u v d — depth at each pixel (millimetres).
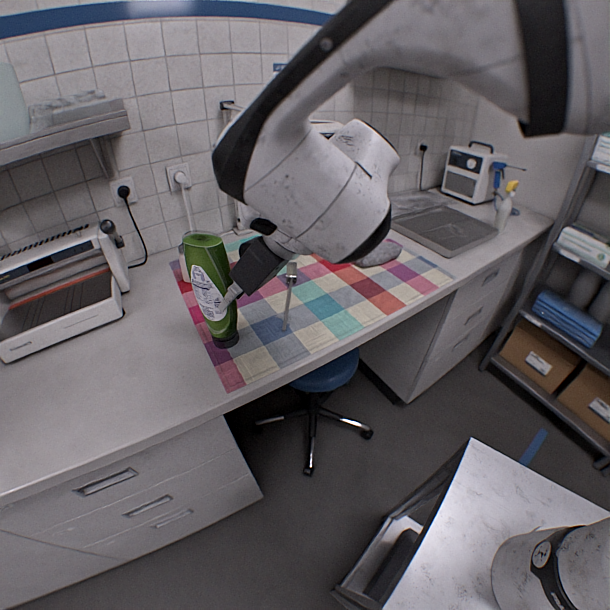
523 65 83
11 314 553
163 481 570
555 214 1207
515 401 1364
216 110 756
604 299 994
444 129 1309
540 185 1222
